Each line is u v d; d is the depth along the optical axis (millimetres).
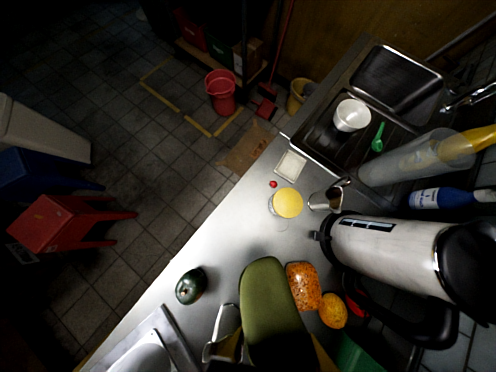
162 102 1465
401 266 191
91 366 278
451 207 310
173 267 330
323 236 325
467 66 639
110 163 1266
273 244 354
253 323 145
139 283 1035
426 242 173
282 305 157
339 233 307
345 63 537
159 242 1113
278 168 406
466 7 663
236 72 1389
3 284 797
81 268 1043
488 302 141
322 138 448
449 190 320
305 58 1249
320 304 290
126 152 1301
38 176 837
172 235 1131
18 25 1659
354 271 287
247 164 1321
